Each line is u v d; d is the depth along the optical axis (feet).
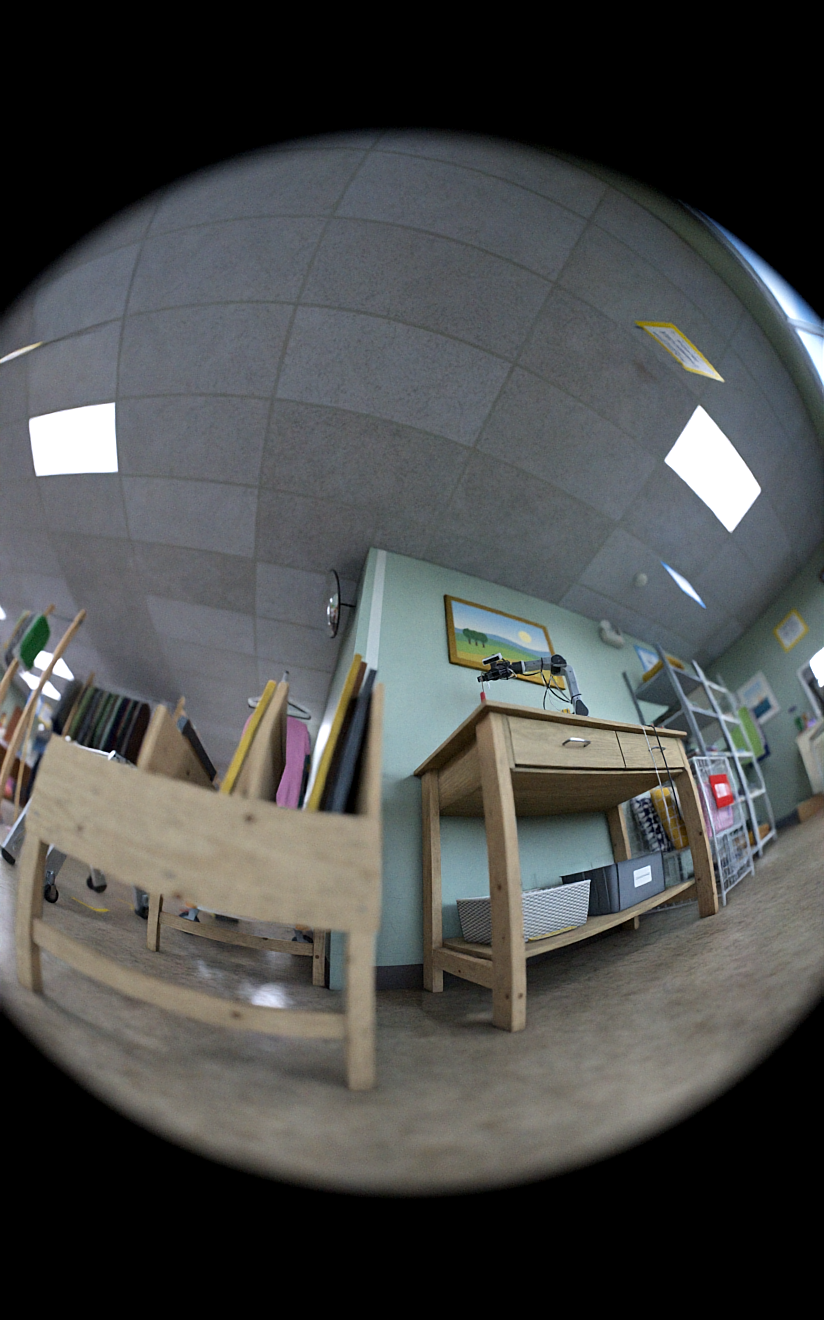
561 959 2.957
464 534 7.120
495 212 1.476
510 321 3.402
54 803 1.004
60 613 8.231
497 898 2.132
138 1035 0.486
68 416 3.310
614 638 8.411
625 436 4.823
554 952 3.178
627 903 2.723
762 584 7.087
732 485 4.895
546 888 3.418
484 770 2.895
